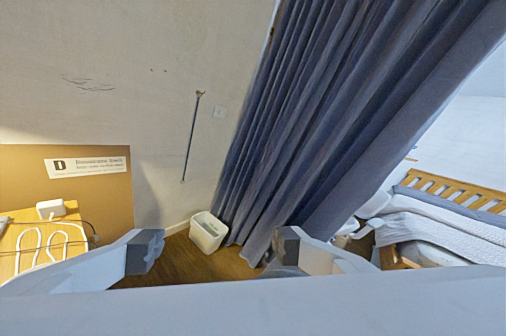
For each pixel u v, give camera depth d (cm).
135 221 84.5
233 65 72.7
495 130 175.0
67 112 44.4
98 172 57.0
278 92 75.2
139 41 46.4
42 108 40.9
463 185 191.4
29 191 46.5
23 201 46.5
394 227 123.8
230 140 101.9
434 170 209.1
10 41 32.9
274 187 88.5
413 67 48.1
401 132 49.6
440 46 45.8
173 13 48.2
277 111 82.5
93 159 54.3
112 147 56.8
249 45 72.6
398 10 46.6
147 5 43.5
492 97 173.1
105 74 45.4
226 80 74.6
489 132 177.7
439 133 201.4
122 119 54.4
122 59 46.1
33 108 39.9
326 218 66.7
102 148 54.8
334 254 6.0
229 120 91.0
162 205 92.0
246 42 70.7
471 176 190.4
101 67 44.1
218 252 107.1
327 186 71.7
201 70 63.8
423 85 45.4
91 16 38.2
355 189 59.4
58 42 37.0
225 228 103.6
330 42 56.6
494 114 173.9
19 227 36.3
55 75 39.4
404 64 53.2
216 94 75.1
